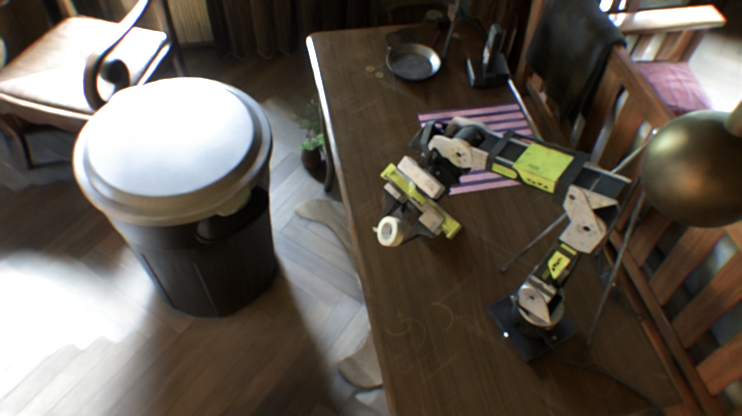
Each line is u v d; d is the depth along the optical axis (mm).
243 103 1670
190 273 1741
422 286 1275
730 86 2964
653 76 2118
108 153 1524
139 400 1845
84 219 2267
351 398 1880
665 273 1616
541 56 2011
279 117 2670
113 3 2673
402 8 2956
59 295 2059
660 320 1676
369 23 2935
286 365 1939
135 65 2189
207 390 1875
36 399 1832
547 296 1089
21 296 2050
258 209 1584
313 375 1922
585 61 1745
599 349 1202
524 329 1182
